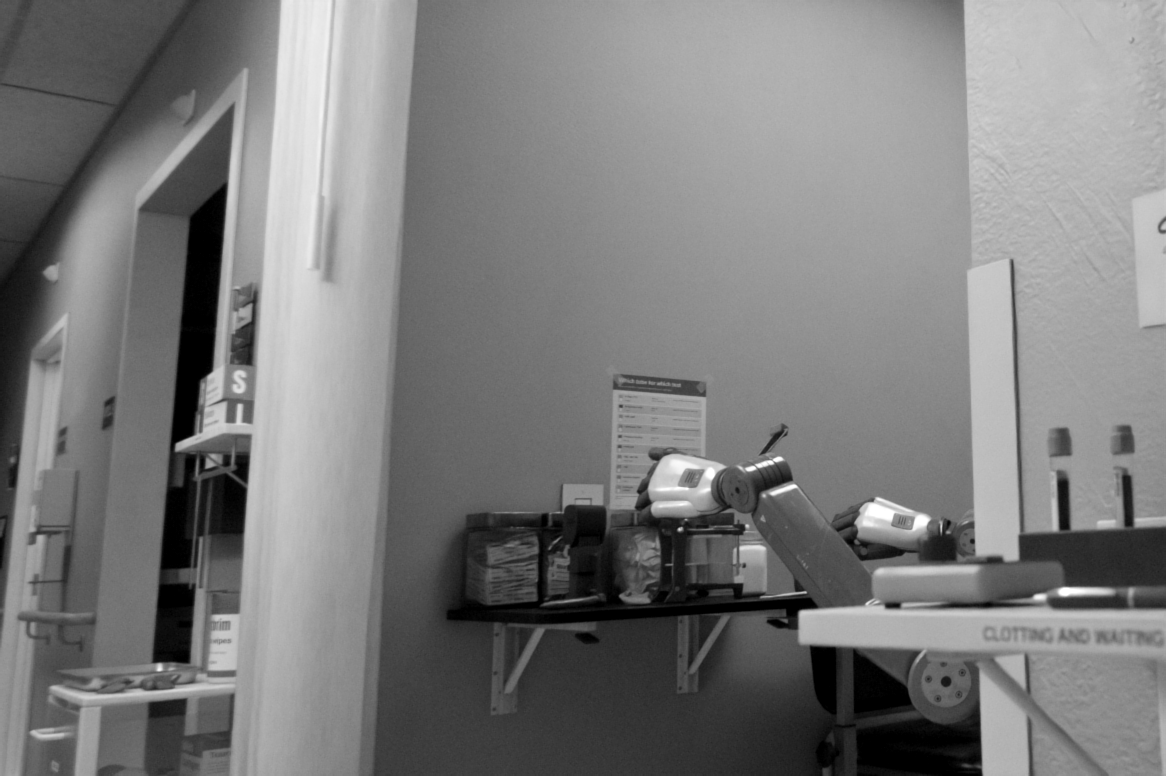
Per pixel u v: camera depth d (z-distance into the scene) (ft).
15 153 15.816
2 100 14.090
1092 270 3.058
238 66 10.235
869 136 10.089
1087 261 3.073
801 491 6.013
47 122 14.812
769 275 9.167
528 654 7.146
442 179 7.527
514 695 7.304
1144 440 2.886
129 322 12.618
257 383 6.652
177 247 13.024
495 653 7.317
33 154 15.879
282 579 5.943
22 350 19.547
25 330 19.523
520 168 7.898
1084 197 3.102
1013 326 3.234
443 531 7.221
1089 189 3.093
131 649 12.219
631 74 8.583
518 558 7.159
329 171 6.326
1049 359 3.134
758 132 9.292
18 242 19.846
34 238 19.654
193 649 9.179
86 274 15.307
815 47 9.819
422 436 7.216
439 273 7.429
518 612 6.464
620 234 8.338
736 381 8.822
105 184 14.920
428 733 6.994
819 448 9.257
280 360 6.407
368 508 6.110
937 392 10.201
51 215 18.479
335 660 5.798
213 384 7.706
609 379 8.121
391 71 6.522
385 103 6.463
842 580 5.715
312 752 5.810
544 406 7.775
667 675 8.099
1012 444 3.185
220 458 9.316
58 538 14.818
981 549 3.229
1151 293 2.910
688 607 6.805
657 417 8.326
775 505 5.873
